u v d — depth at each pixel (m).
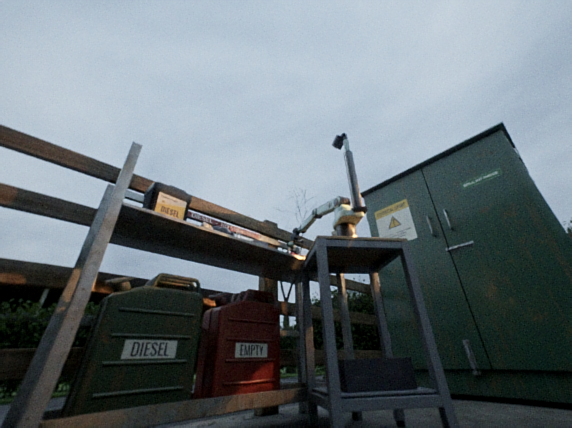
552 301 1.676
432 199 2.444
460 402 1.758
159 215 1.004
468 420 1.247
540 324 1.679
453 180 2.361
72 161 1.286
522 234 1.885
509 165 2.086
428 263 2.279
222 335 1.113
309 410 1.109
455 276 2.097
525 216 1.908
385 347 1.282
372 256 1.351
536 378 1.641
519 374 1.695
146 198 1.217
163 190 1.216
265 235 2.015
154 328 0.953
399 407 0.868
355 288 2.493
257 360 1.169
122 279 0.994
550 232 1.787
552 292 1.688
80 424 0.689
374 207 2.883
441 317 2.072
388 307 2.402
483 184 2.174
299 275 1.711
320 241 1.130
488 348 1.814
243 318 1.211
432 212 2.403
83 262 1.086
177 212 1.229
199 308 1.087
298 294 1.840
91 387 0.791
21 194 1.113
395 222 2.639
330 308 0.994
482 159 2.244
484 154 2.246
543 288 1.722
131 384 0.851
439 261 2.220
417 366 2.079
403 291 2.353
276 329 1.310
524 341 1.704
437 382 0.922
